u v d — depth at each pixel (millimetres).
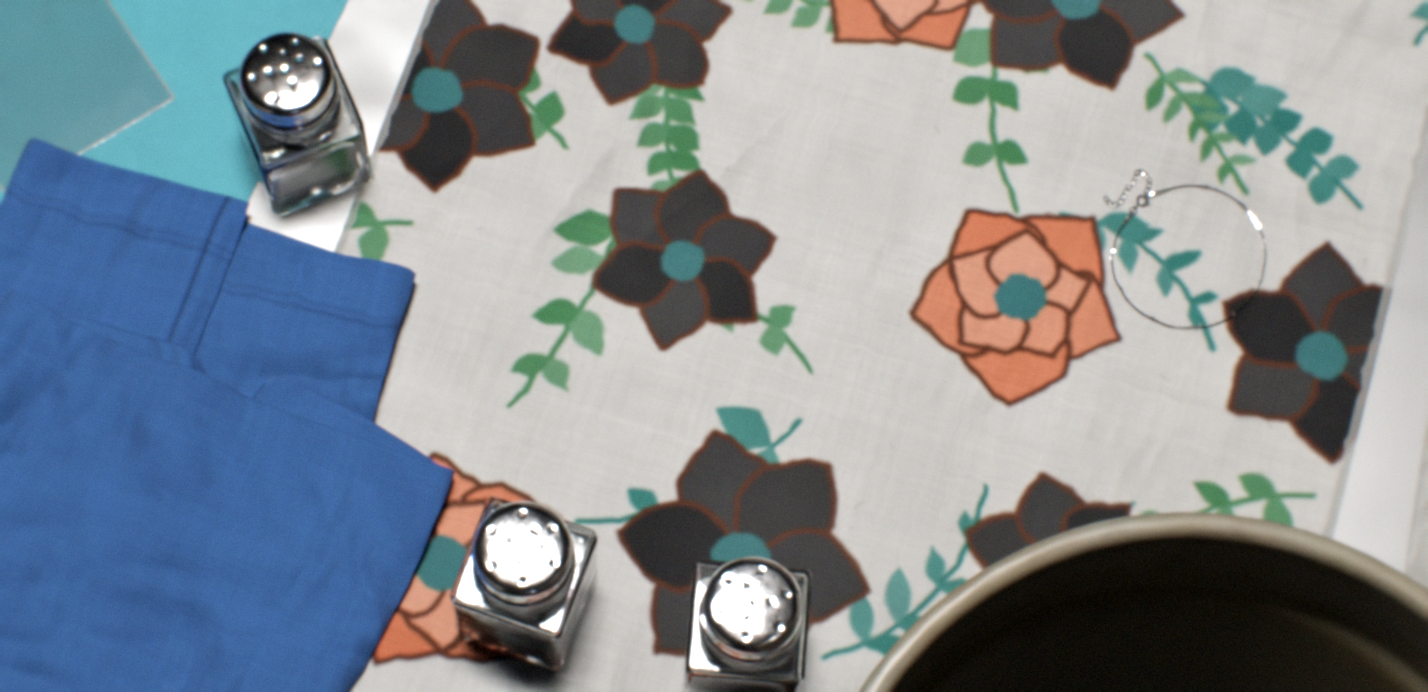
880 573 1126
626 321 1158
